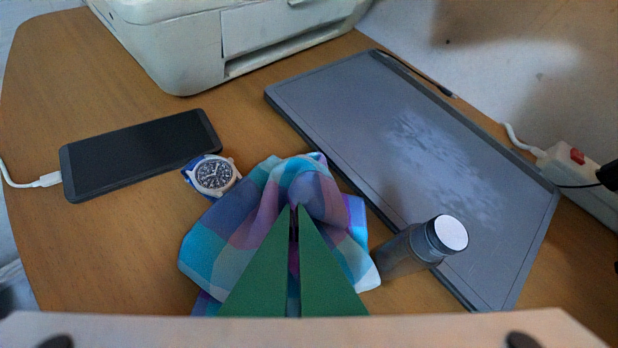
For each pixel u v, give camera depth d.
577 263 0.277
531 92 0.392
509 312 0.052
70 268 0.187
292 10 0.302
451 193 0.269
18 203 0.205
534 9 0.340
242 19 0.259
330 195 0.199
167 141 0.259
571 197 0.331
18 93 0.268
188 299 0.191
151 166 0.239
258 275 0.096
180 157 0.251
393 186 0.260
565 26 0.326
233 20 0.252
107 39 0.348
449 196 0.266
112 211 0.217
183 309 0.187
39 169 0.225
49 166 0.229
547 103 0.384
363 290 0.199
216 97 0.321
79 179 0.218
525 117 0.416
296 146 0.299
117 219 0.214
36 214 0.203
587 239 0.300
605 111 0.339
